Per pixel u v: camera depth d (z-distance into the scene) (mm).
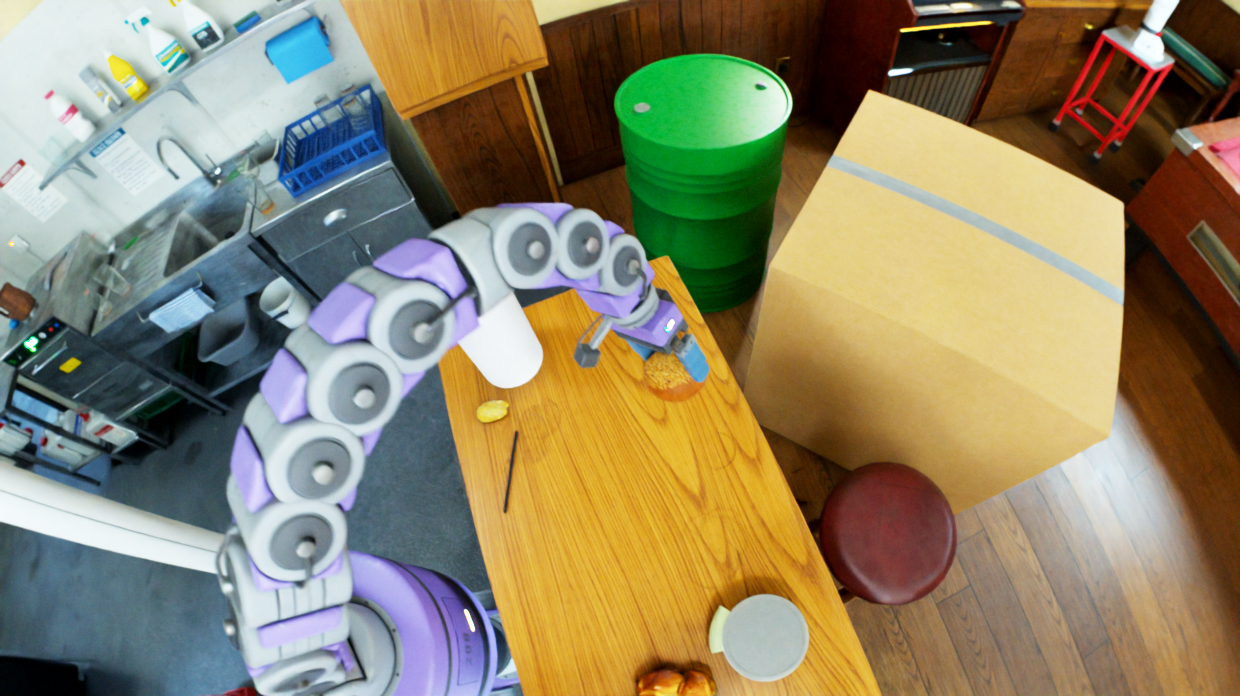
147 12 1057
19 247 1485
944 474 1447
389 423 2210
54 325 1436
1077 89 2092
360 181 1603
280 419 341
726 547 779
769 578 750
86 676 1902
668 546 793
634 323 612
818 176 2436
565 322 986
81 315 1554
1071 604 1482
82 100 1216
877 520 1044
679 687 660
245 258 1666
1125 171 2226
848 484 1095
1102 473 1639
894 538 1023
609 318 614
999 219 1124
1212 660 1228
